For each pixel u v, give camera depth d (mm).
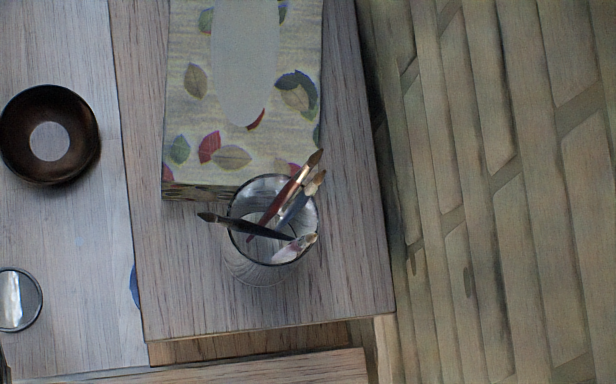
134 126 1173
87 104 1899
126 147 1170
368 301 1166
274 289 1161
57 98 1920
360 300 1166
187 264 1159
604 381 650
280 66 1115
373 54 1171
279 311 1159
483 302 874
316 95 1113
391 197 1153
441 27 918
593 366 671
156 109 1177
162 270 1156
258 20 1119
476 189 861
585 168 645
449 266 966
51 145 1932
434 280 1025
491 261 843
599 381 658
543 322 752
